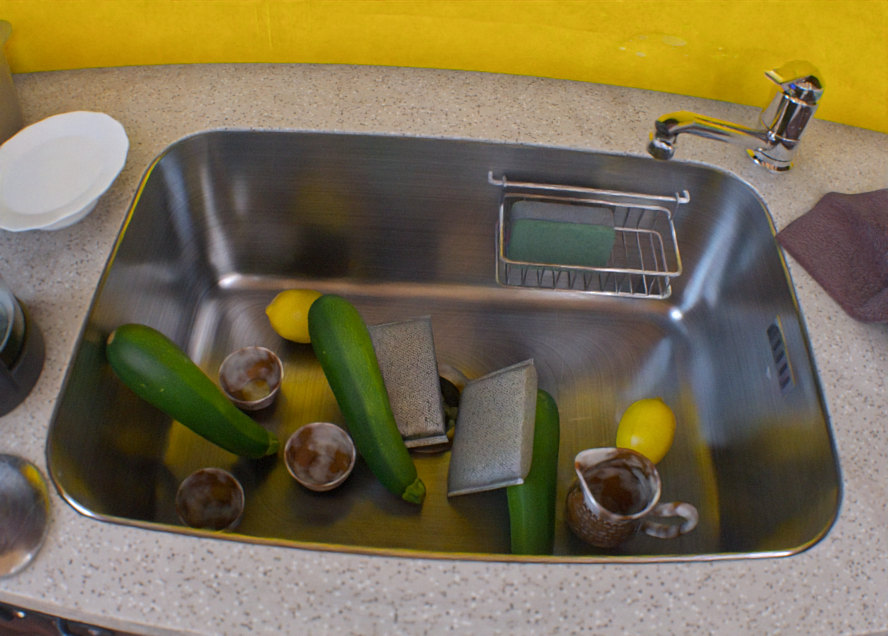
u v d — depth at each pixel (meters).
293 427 0.668
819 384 0.488
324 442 0.648
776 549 0.507
